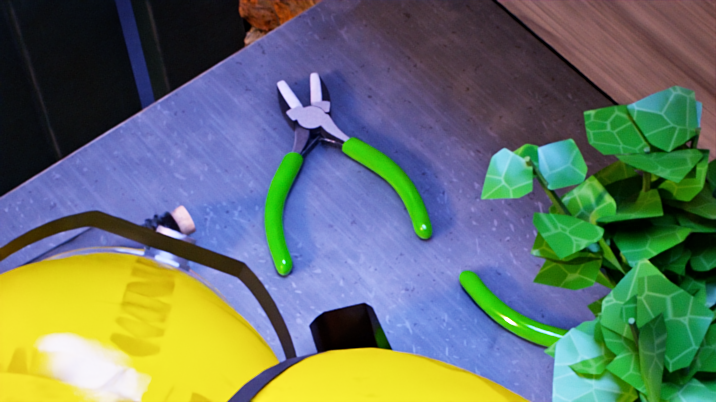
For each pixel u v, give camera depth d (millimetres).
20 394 315
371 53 962
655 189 640
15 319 320
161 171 921
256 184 915
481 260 886
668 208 652
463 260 887
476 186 911
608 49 916
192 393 321
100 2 1478
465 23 972
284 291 879
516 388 846
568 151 619
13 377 316
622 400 609
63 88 1521
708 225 648
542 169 619
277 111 941
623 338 601
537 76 950
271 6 1512
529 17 964
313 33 970
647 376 577
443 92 946
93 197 913
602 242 635
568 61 958
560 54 960
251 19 1543
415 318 869
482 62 956
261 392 282
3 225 905
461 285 879
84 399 315
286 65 958
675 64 873
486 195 608
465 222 899
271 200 897
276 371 286
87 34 1495
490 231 896
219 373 326
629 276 599
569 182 616
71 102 1541
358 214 903
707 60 848
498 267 884
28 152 1566
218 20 1529
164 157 926
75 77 1522
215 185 916
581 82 947
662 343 564
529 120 934
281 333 387
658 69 888
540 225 622
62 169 924
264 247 894
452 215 902
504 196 604
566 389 614
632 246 639
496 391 276
